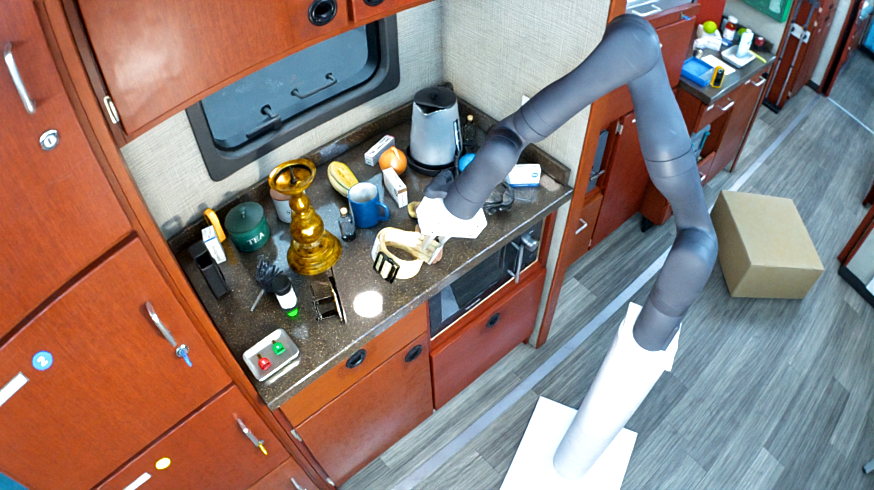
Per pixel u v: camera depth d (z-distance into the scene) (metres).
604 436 1.507
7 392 0.570
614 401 1.323
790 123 3.391
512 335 1.988
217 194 1.346
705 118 1.989
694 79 1.899
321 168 1.532
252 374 1.143
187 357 0.831
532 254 1.724
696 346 2.246
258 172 1.406
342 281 1.292
